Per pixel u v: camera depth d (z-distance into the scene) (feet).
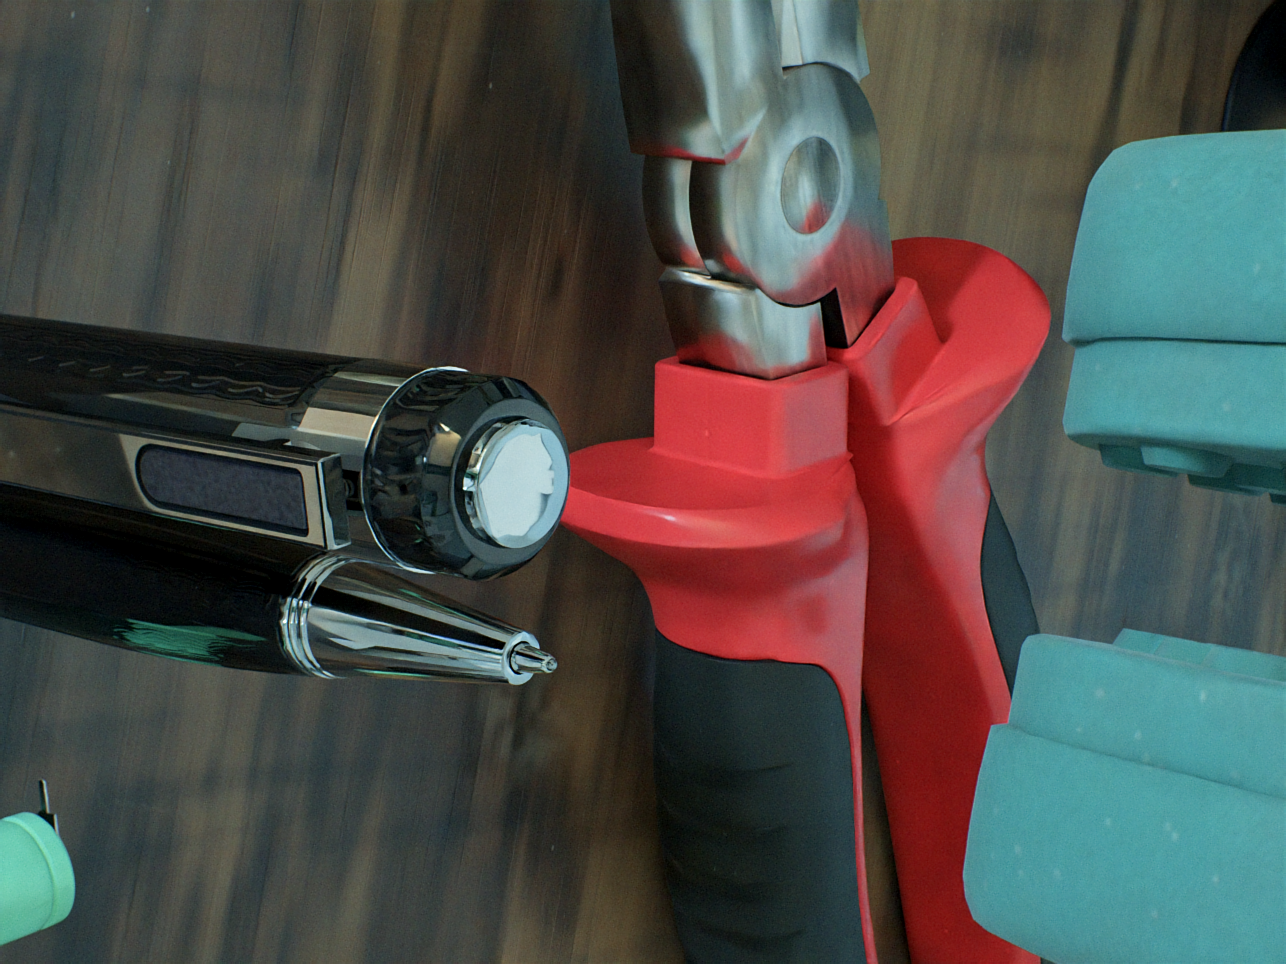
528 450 0.473
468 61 0.821
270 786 0.794
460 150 0.823
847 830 0.892
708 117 0.786
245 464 0.482
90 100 0.710
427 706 0.843
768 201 0.812
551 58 0.850
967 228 1.054
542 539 0.484
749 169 0.801
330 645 0.575
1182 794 0.242
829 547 0.819
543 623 0.882
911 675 0.981
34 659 0.718
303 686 0.799
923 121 1.021
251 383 0.502
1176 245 0.255
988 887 0.267
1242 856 0.234
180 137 0.735
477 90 0.825
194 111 0.738
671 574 0.826
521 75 0.840
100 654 0.736
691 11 0.774
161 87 0.728
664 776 0.896
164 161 0.732
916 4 1.007
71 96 0.704
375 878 0.834
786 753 0.863
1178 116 1.178
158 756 0.758
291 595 0.582
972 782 0.996
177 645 0.611
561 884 0.907
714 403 0.841
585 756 0.908
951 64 1.031
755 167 0.803
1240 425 0.246
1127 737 0.252
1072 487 1.146
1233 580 1.278
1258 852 0.233
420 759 0.844
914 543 0.908
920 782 1.016
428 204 0.815
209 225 0.747
